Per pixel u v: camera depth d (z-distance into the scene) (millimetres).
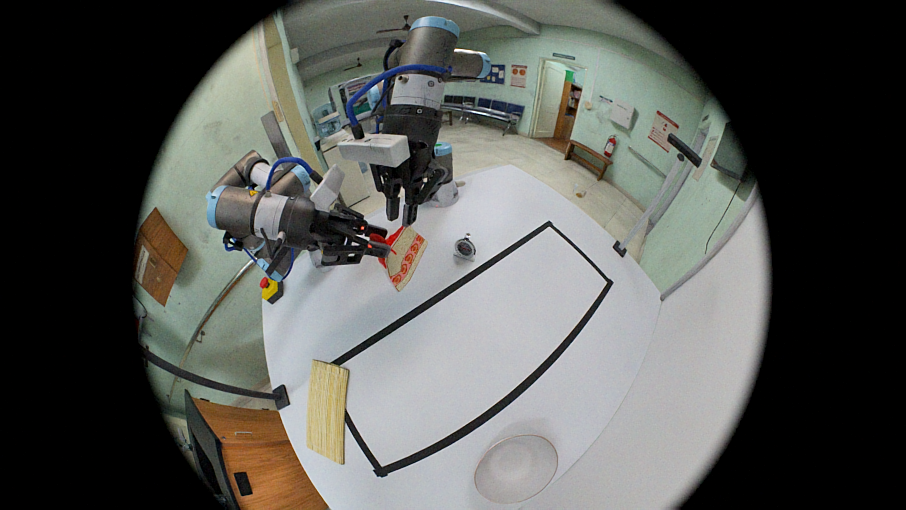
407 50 92
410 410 311
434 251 513
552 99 2546
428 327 404
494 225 562
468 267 483
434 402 321
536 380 332
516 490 183
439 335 394
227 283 347
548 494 168
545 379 331
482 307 425
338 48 1303
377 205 1927
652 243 1205
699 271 208
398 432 284
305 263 515
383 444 267
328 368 341
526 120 3033
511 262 488
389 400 320
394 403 318
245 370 655
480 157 2533
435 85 131
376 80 92
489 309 422
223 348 448
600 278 453
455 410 311
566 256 496
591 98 1546
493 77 2656
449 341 387
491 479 214
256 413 489
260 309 589
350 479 206
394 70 90
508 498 166
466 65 165
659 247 956
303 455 214
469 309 423
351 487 193
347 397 317
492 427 289
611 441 188
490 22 1126
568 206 629
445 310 424
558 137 3541
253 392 198
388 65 139
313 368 334
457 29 75
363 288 459
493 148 2783
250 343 618
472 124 3865
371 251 256
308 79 2557
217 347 405
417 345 383
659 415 124
